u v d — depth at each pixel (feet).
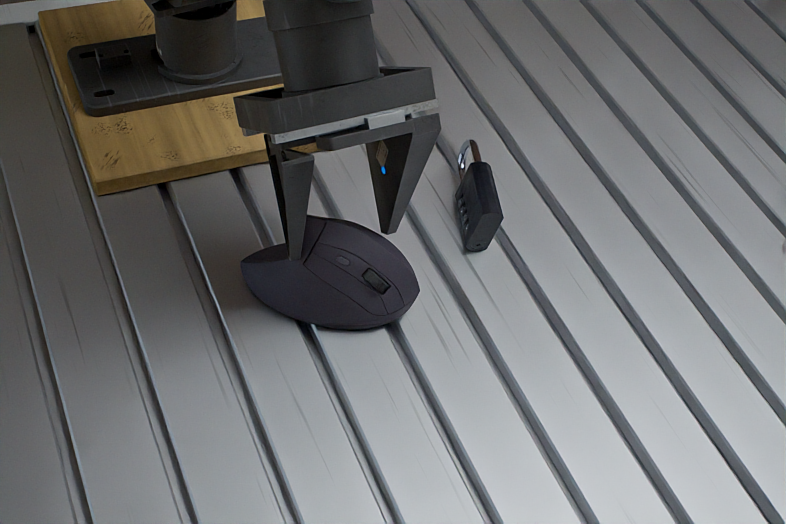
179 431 1.979
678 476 2.036
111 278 2.257
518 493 1.971
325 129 1.828
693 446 2.087
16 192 2.341
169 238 2.301
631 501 1.987
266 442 2.029
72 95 2.499
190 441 1.967
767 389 2.218
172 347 2.106
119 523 1.841
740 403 2.173
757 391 2.199
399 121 1.868
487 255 2.374
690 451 2.079
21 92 2.565
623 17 3.078
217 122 2.492
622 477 2.021
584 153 2.679
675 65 2.946
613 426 2.098
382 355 2.152
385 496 1.971
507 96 2.768
